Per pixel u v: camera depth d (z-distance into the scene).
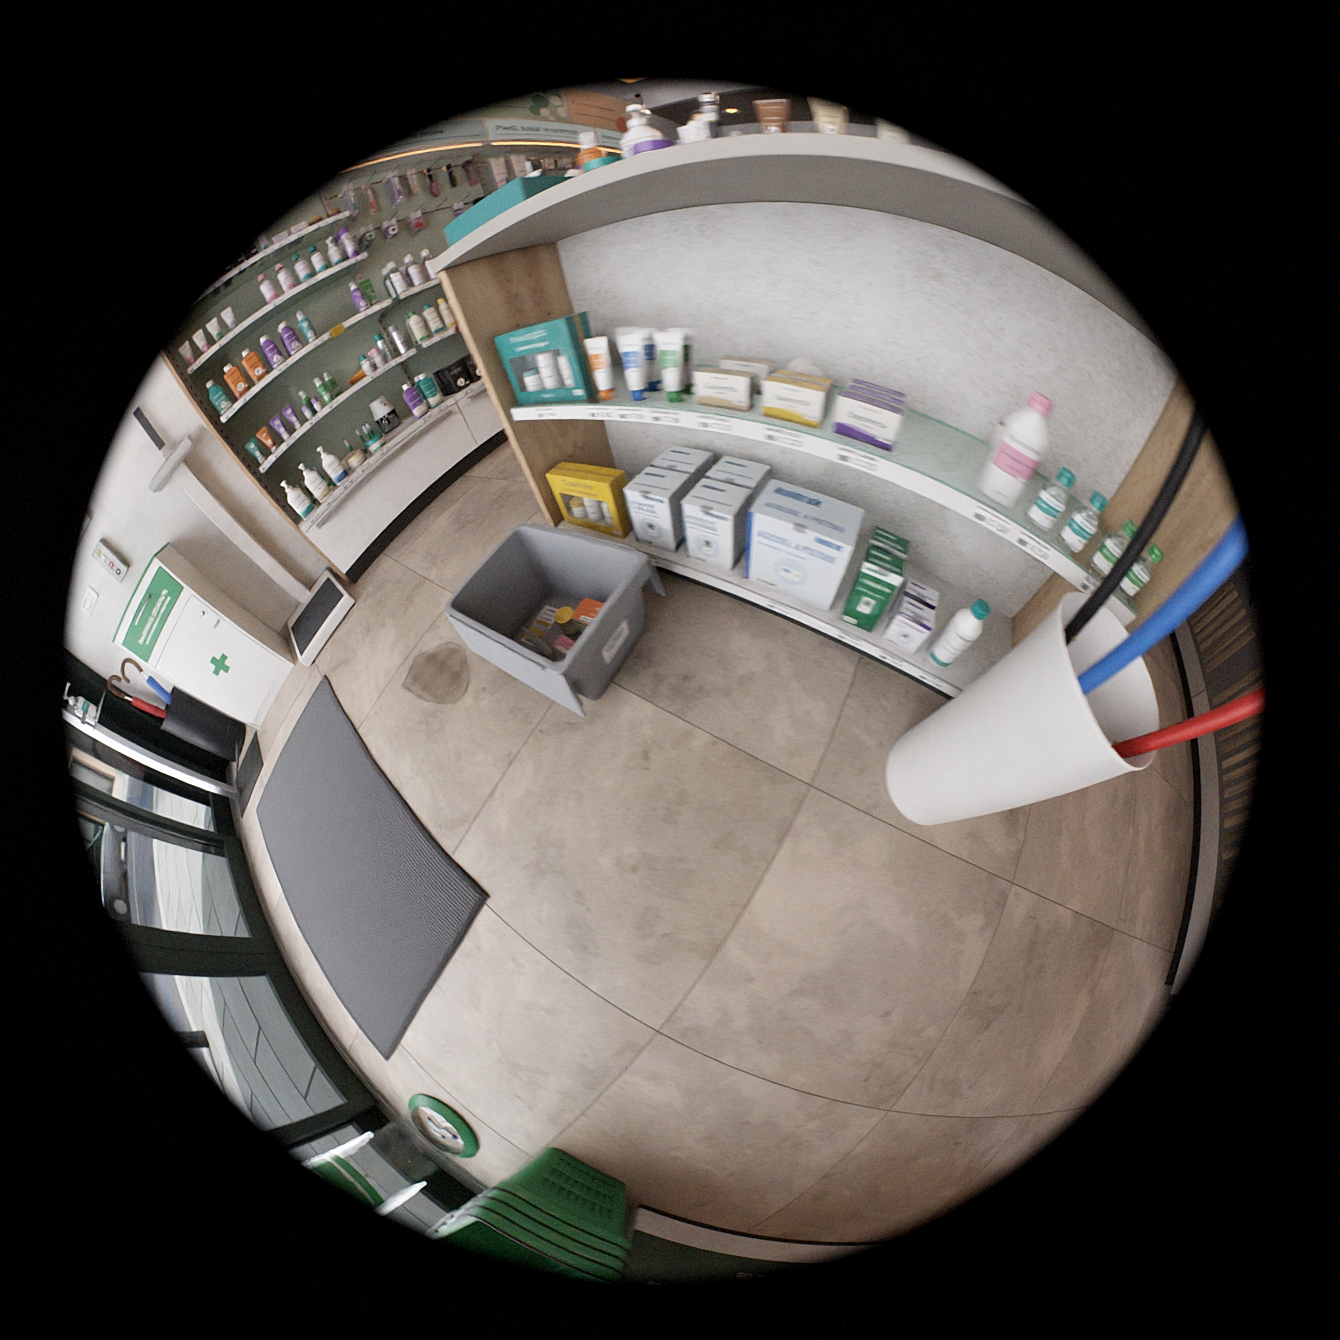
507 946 0.580
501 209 0.173
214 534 0.646
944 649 0.559
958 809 0.436
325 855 0.692
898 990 0.435
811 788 0.660
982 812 0.399
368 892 0.640
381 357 0.824
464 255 0.247
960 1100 0.225
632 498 0.722
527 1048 0.463
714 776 0.701
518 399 0.593
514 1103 0.382
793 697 0.751
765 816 0.651
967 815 0.435
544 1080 0.421
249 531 0.822
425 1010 0.497
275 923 0.579
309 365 0.647
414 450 1.171
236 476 0.634
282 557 1.050
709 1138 0.324
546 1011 0.508
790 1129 0.310
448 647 0.957
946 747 0.435
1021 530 0.285
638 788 0.710
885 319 0.317
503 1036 0.476
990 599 0.633
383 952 0.563
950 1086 0.262
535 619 0.940
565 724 0.795
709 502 0.650
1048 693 0.232
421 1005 0.503
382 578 1.217
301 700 0.997
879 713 0.704
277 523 0.950
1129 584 0.194
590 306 0.529
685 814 0.675
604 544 0.707
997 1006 0.335
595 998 0.520
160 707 0.531
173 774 0.476
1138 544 0.126
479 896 0.630
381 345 0.806
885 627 0.661
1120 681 0.212
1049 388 0.212
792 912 0.559
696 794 0.690
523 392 0.569
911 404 0.428
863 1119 0.284
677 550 0.822
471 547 1.168
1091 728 0.176
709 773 0.705
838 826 0.618
